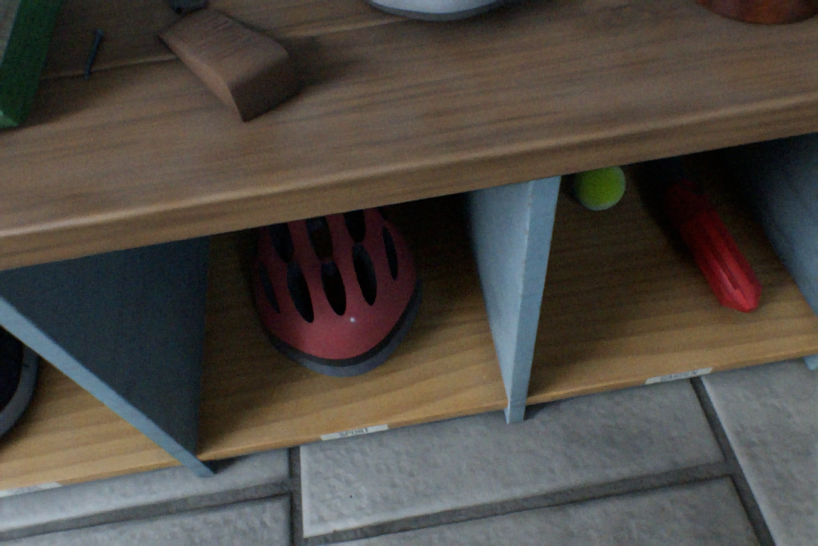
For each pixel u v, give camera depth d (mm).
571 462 685
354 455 711
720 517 639
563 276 751
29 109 381
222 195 325
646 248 764
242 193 325
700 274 736
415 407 671
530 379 678
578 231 788
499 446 703
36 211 330
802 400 702
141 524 688
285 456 719
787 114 335
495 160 331
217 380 711
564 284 744
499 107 345
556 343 700
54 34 429
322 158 334
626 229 784
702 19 374
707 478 668
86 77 392
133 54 407
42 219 326
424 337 719
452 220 817
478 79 360
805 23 364
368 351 646
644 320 707
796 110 334
